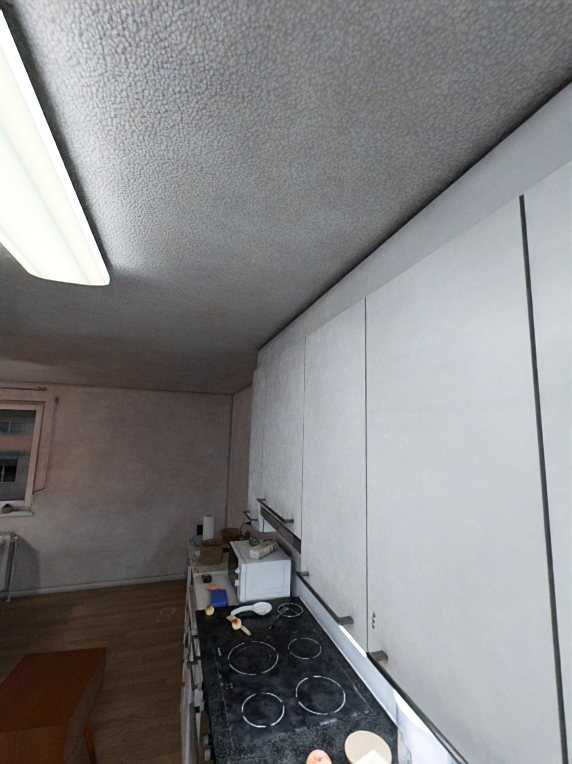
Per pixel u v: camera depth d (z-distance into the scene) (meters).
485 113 0.509
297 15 0.395
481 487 0.512
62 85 0.485
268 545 2.172
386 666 0.689
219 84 0.477
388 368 0.755
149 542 4.135
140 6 0.391
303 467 1.183
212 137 0.564
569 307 0.414
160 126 0.546
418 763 0.873
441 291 0.619
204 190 0.691
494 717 0.467
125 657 2.748
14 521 3.735
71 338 1.912
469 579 0.520
